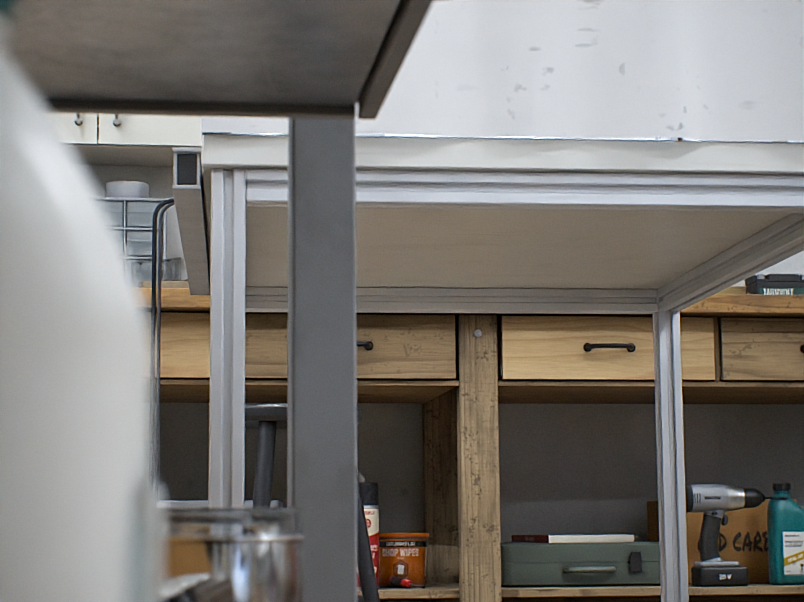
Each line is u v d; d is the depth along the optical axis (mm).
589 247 2232
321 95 1166
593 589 3807
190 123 4210
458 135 1738
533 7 1756
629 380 3902
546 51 1751
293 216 1317
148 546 354
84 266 349
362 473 4381
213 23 998
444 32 1748
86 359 345
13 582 332
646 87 1751
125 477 353
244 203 1723
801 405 4551
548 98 1745
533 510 4422
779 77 1776
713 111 1767
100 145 4194
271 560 1063
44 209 347
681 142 1762
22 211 344
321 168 1325
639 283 2564
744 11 1786
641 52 1757
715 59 1775
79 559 339
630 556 3931
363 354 3769
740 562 4059
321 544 1284
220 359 1698
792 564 3926
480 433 3786
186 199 1815
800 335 3899
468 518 3756
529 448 4444
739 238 2170
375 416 4406
